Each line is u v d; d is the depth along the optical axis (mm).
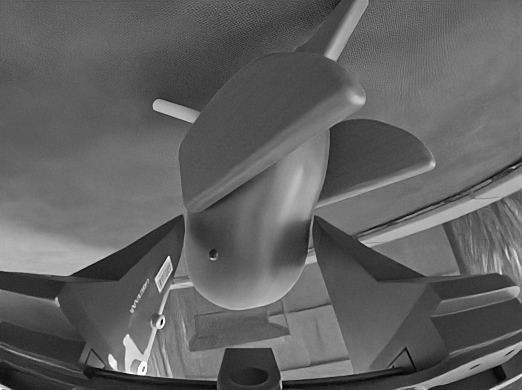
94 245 413
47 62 103
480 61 155
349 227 654
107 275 70
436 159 330
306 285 1023
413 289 57
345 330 92
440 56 150
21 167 176
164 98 153
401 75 167
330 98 59
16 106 121
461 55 149
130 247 88
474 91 192
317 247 118
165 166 228
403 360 56
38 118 137
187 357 1017
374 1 108
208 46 124
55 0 73
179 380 53
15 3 63
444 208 572
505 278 52
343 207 464
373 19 120
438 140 276
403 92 186
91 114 149
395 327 63
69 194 236
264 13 110
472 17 115
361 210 512
